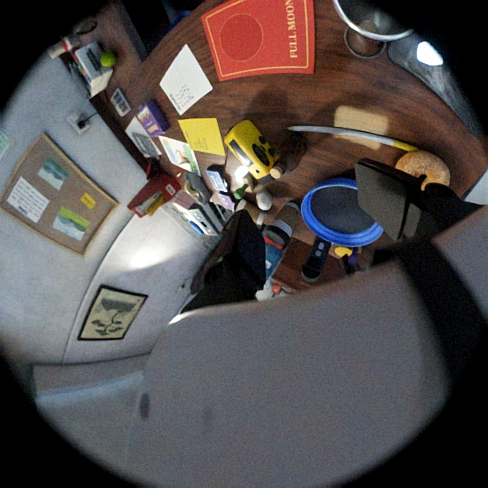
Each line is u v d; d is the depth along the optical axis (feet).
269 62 0.305
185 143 1.165
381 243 0.711
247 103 0.555
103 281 2.301
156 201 2.308
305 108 0.432
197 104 0.689
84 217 1.614
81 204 1.490
